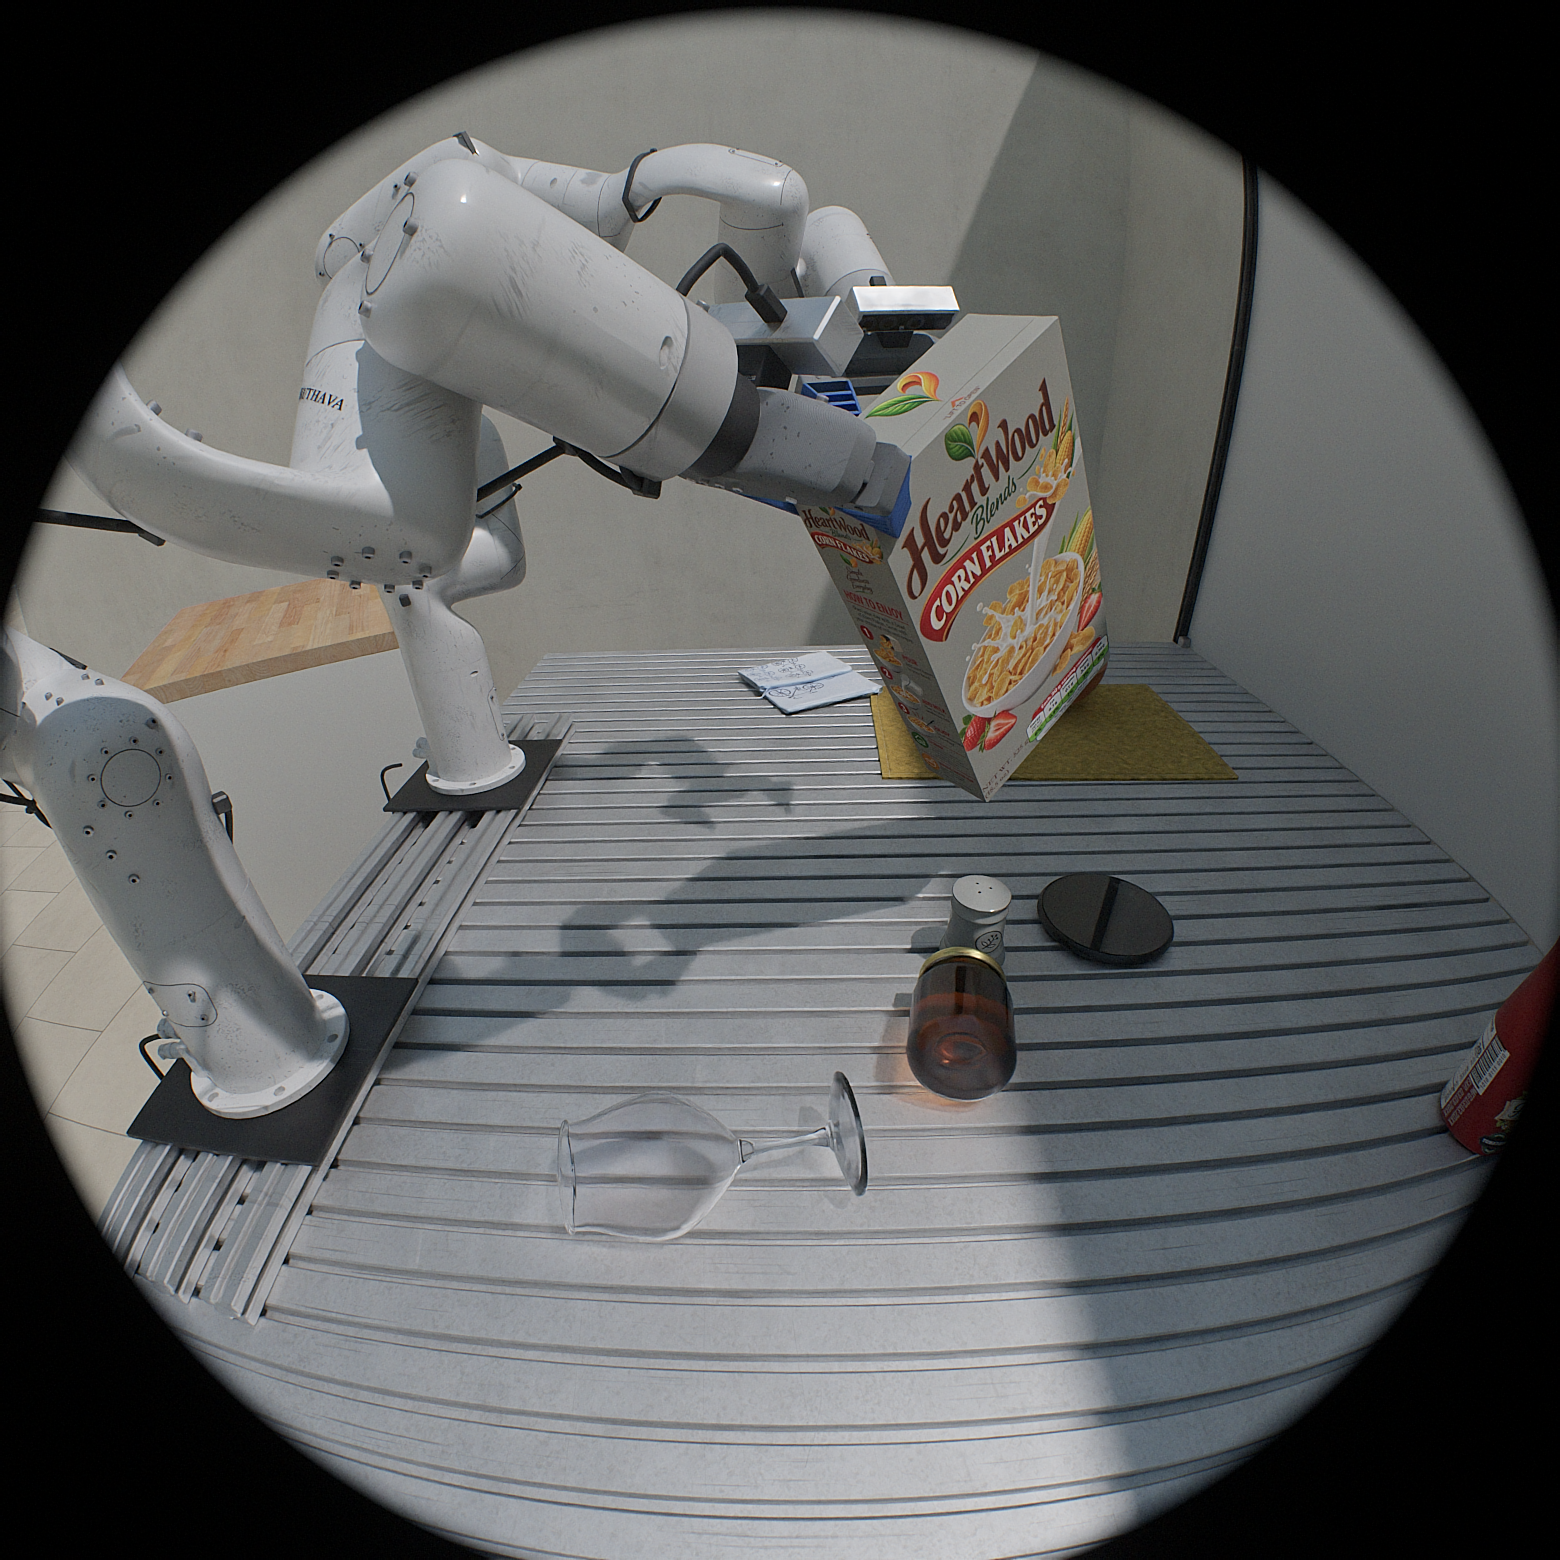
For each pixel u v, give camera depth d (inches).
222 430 74.66
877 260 22.02
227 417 73.89
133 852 14.12
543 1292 16.15
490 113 58.42
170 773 14.43
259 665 49.74
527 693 47.80
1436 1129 17.87
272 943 18.24
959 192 63.31
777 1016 23.49
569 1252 16.61
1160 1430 12.50
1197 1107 19.36
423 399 9.79
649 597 86.78
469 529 10.97
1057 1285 15.73
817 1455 12.79
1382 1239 15.58
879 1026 22.58
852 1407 13.57
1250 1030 21.64
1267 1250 15.59
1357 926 25.35
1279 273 36.38
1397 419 29.52
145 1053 20.29
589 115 59.30
